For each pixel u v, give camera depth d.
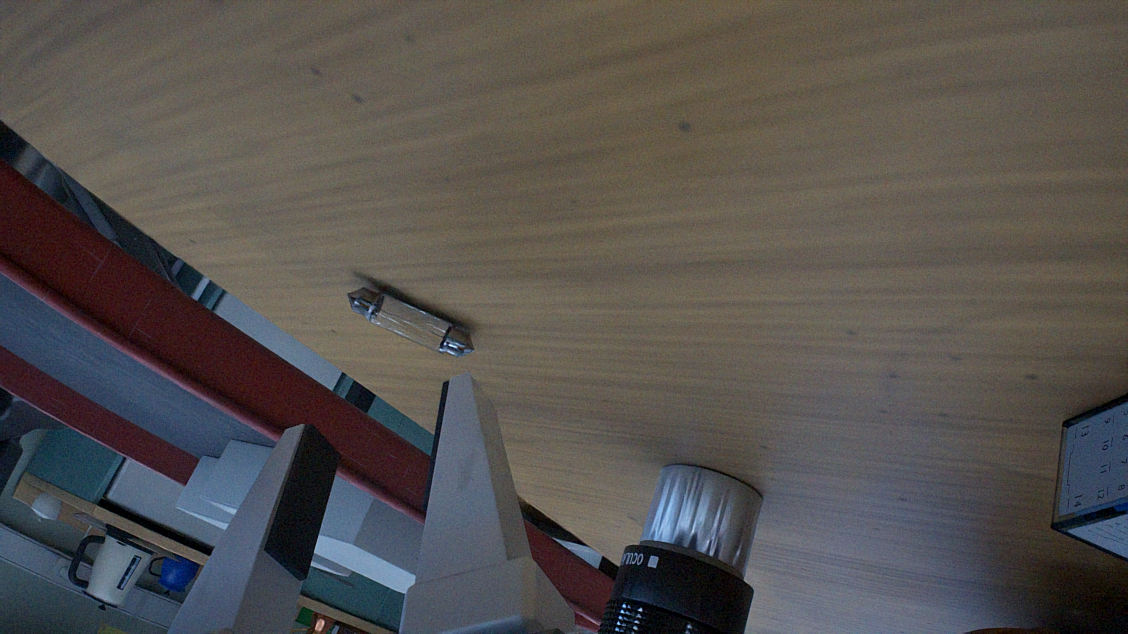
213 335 0.341
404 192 0.149
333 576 2.512
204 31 0.125
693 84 0.100
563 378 0.205
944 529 0.205
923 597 0.268
